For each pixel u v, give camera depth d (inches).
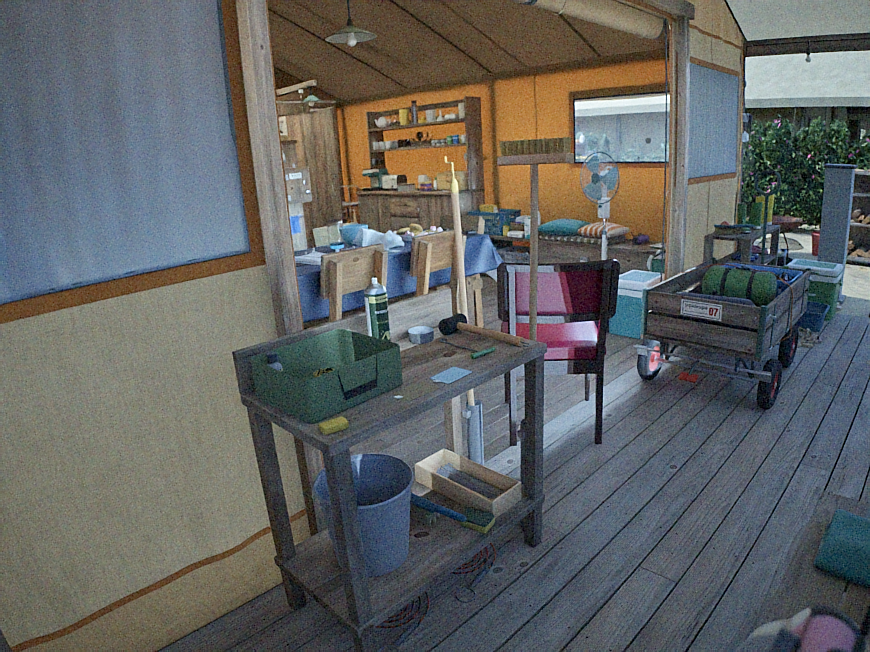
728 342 103.24
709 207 153.32
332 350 63.04
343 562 51.59
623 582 67.13
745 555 68.43
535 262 69.13
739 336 101.38
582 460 95.24
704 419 105.35
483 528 66.34
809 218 299.97
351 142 304.58
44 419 48.15
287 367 59.03
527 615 63.12
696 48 132.45
